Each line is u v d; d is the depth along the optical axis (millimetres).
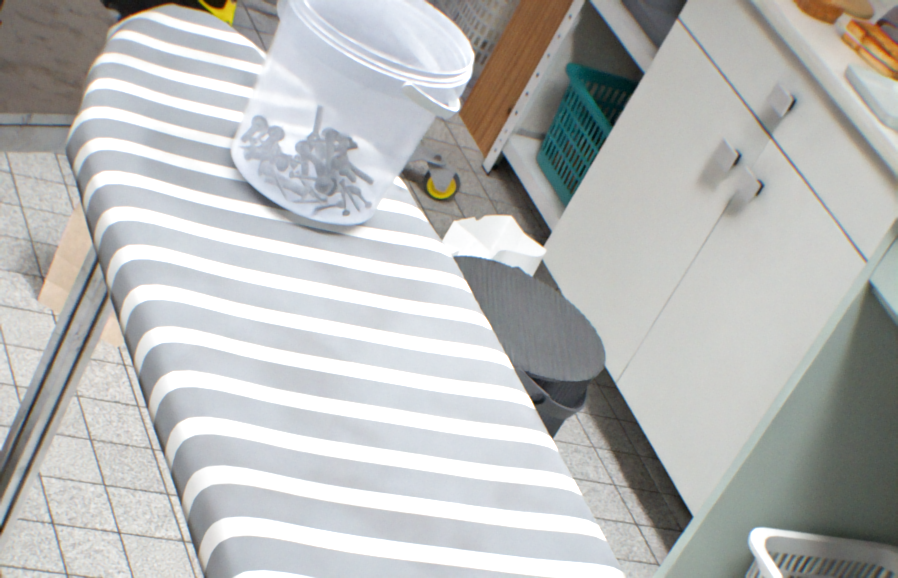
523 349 3285
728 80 3657
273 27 4700
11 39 2288
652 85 3852
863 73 3425
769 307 3479
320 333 1908
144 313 1811
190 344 1790
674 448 3647
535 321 3378
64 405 2563
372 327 1958
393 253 2088
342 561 1651
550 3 4508
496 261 3475
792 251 3447
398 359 1934
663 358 3711
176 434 1709
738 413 3511
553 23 4487
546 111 4590
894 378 3255
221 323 1841
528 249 3681
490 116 4656
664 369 3704
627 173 3882
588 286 3940
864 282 3091
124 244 1880
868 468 3384
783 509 3386
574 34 4471
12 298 3398
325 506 1700
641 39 4184
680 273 3702
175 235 1922
